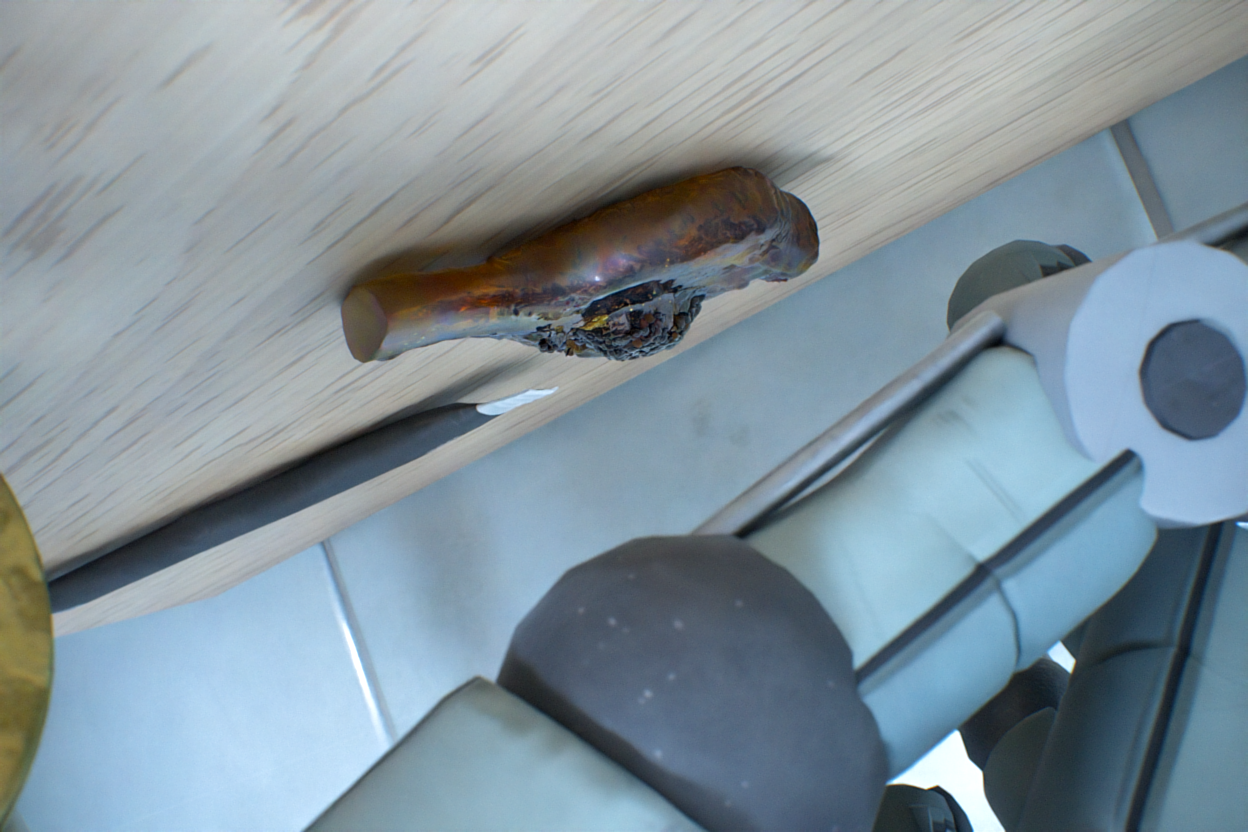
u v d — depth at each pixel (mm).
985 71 172
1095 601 91
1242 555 105
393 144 129
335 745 366
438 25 110
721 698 79
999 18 155
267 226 137
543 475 313
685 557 84
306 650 368
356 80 114
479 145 136
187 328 157
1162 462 90
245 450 224
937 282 253
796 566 86
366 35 107
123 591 313
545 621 85
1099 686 98
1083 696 98
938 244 252
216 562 320
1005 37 162
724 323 264
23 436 175
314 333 176
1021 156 221
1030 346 93
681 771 78
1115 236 233
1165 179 228
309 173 128
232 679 388
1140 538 91
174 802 411
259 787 387
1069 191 237
